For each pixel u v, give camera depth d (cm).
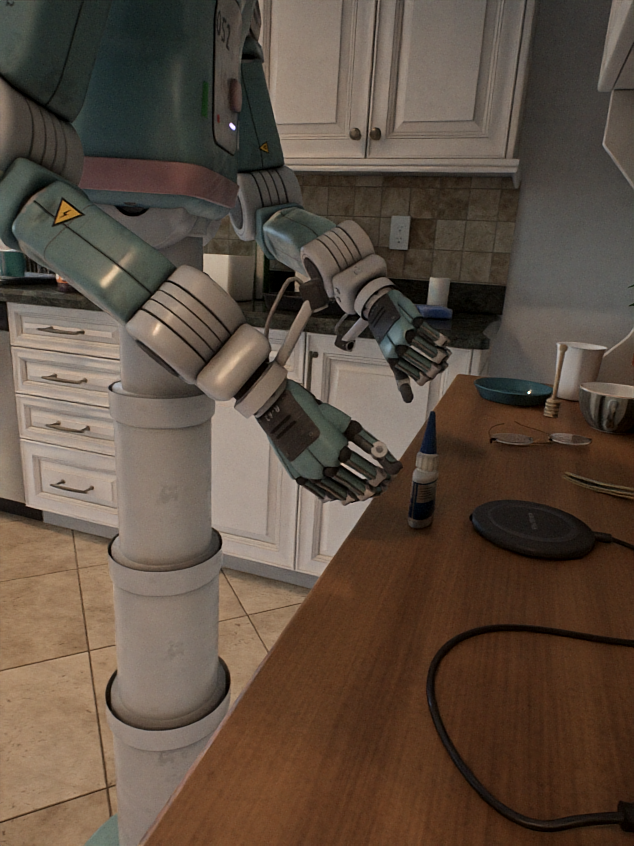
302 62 171.8
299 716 28.0
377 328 52.8
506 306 201.8
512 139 158.2
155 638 67.4
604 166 181.8
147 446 61.8
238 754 25.7
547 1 176.3
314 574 181.6
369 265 54.3
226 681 81.7
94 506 206.6
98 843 92.2
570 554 43.8
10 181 38.9
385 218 207.2
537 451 70.4
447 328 151.4
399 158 169.1
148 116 49.6
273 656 32.0
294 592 190.4
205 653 71.6
